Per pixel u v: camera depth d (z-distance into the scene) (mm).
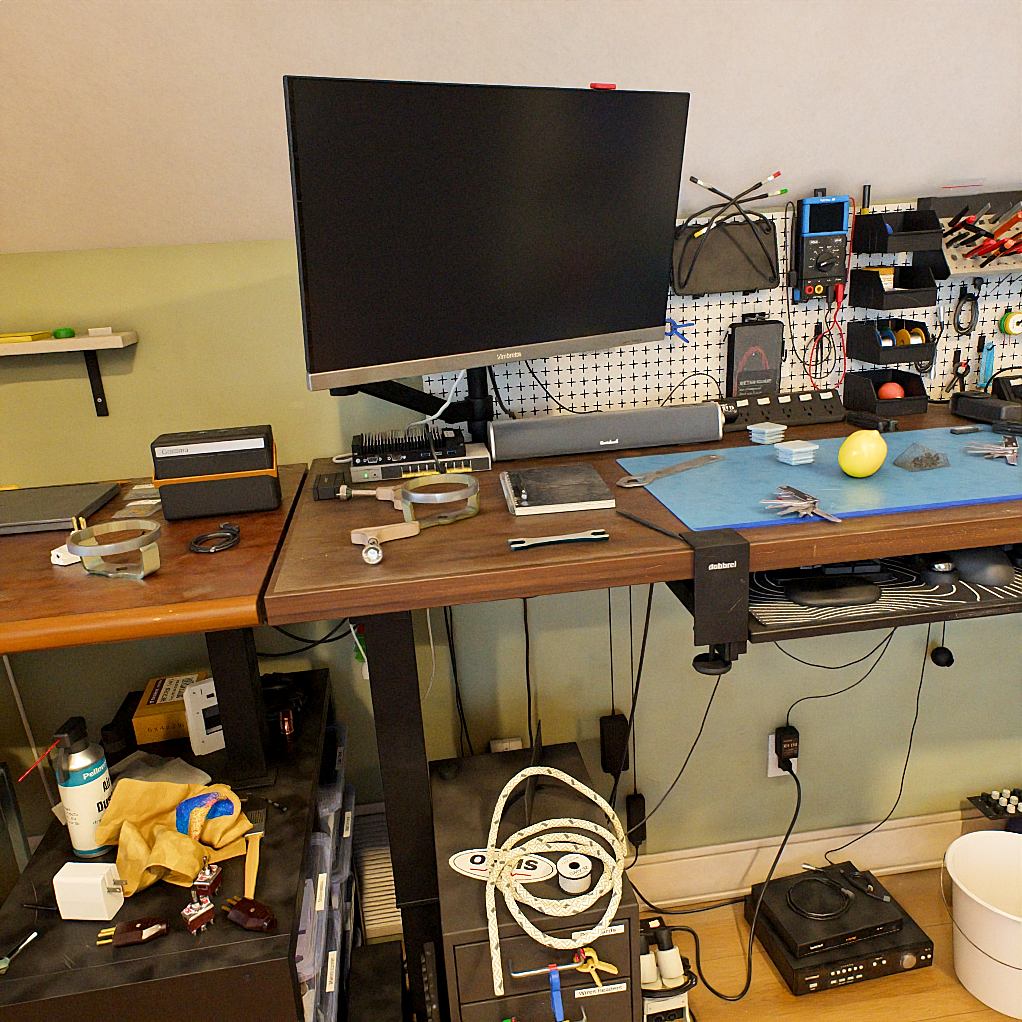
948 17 1396
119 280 1575
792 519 1136
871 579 1210
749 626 1109
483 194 1162
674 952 1610
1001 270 1648
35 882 1216
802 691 2033
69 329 1529
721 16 1335
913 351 1664
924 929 2026
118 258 1564
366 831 1973
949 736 2128
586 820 1420
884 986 1884
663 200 1330
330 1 1231
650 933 2014
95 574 1122
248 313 1621
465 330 1226
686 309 1711
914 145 1615
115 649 1773
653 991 1569
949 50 1449
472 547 1116
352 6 1241
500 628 1879
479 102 1111
